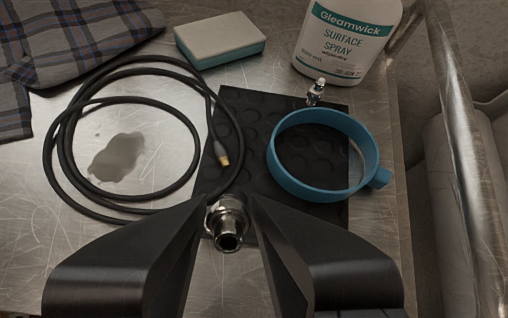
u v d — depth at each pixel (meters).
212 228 0.133
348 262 0.073
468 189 0.255
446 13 0.357
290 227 0.097
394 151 0.408
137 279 0.067
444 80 0.314
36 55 0.374
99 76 0.380
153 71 0.392
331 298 0.069
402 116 0.746
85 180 0.313
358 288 0.069
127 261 0.073
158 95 0.380
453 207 0.528
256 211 0.133
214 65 0.406
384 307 0.070
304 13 0.529
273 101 0.391
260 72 0.416
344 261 0.073
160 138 0.353
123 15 0.421
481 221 0.239
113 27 0.406
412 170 0.914
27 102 0.351
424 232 0.802
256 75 0.413
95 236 0.296
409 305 0.320
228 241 0.125
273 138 0.329
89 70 0.378
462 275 0.477
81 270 0.068
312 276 0.070
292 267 0.084
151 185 0.326
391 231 0.333
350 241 0.085
